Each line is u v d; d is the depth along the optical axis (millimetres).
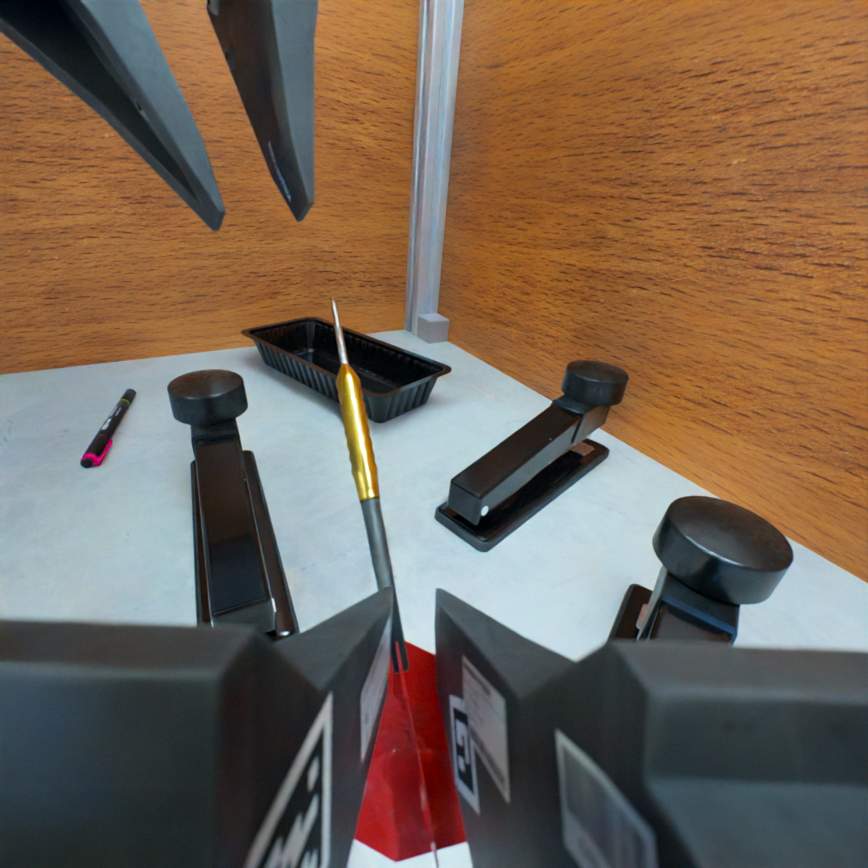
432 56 524
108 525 306
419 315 685
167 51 443
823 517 310
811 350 296
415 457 401
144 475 357
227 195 526
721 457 362
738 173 312
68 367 533
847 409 286
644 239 382
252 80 116
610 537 322
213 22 131
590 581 285
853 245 268
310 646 62
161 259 526
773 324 312
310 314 646
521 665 58
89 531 300
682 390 380
